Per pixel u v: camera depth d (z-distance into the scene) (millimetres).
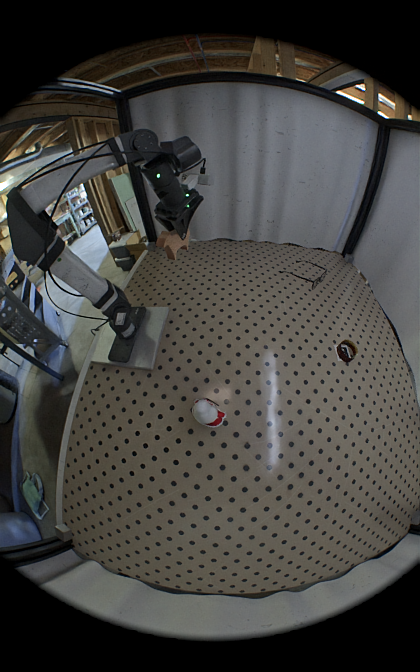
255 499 261
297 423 348
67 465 284
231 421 364
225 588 107
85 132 632
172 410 383
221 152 453
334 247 747
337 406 357
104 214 1549
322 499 235
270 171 493
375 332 470
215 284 614
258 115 284
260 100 218
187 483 289
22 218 117
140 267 715
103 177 1312
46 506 546
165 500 264
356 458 274
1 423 891
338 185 469
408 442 247
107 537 183
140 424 364
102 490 262
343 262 710
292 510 234
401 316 434
